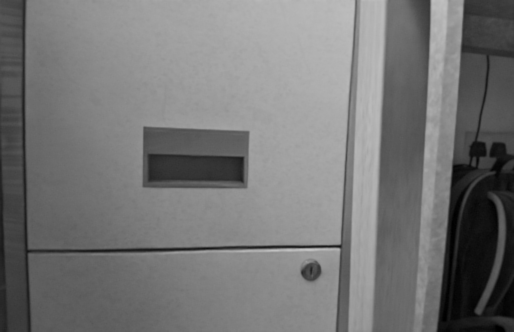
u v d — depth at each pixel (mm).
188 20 391
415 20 163
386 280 172
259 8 403
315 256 441
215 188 413
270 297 436
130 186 396
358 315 183
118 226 398
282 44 411
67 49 373
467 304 744
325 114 427
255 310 434
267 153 420
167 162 422
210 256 419
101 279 400
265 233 428
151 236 405
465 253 733
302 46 415
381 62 162
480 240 741
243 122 411
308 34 415
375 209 168
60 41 371
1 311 430
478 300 759
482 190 740
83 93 380
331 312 452
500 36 736
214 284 423
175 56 392
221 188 414
